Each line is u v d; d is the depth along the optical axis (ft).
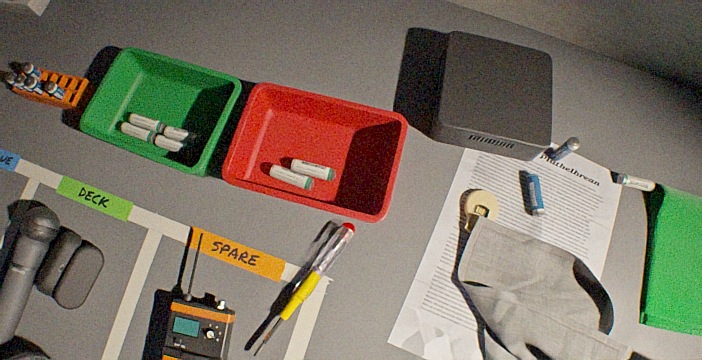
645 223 1.433
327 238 1.422
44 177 1.484
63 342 1.301
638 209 1.449
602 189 1.473
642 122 1.561
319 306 1.353
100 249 1.403
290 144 1.513
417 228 1.432
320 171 1.430
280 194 1.298
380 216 1.278
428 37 1.666
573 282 1.364
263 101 1.480
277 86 1.412
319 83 1.599
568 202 1.458
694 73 1.596
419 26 1.683
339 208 1.285
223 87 1.491
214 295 1.362
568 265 1.367
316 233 1.427
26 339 1.300
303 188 1.433
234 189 1.473
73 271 1.293
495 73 1.439
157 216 1.440
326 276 1.381
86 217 1.439
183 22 1.696
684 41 1.465
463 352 1.306
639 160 1.510
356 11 1.705
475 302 1.320
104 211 1.443
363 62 1.628
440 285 1.373
